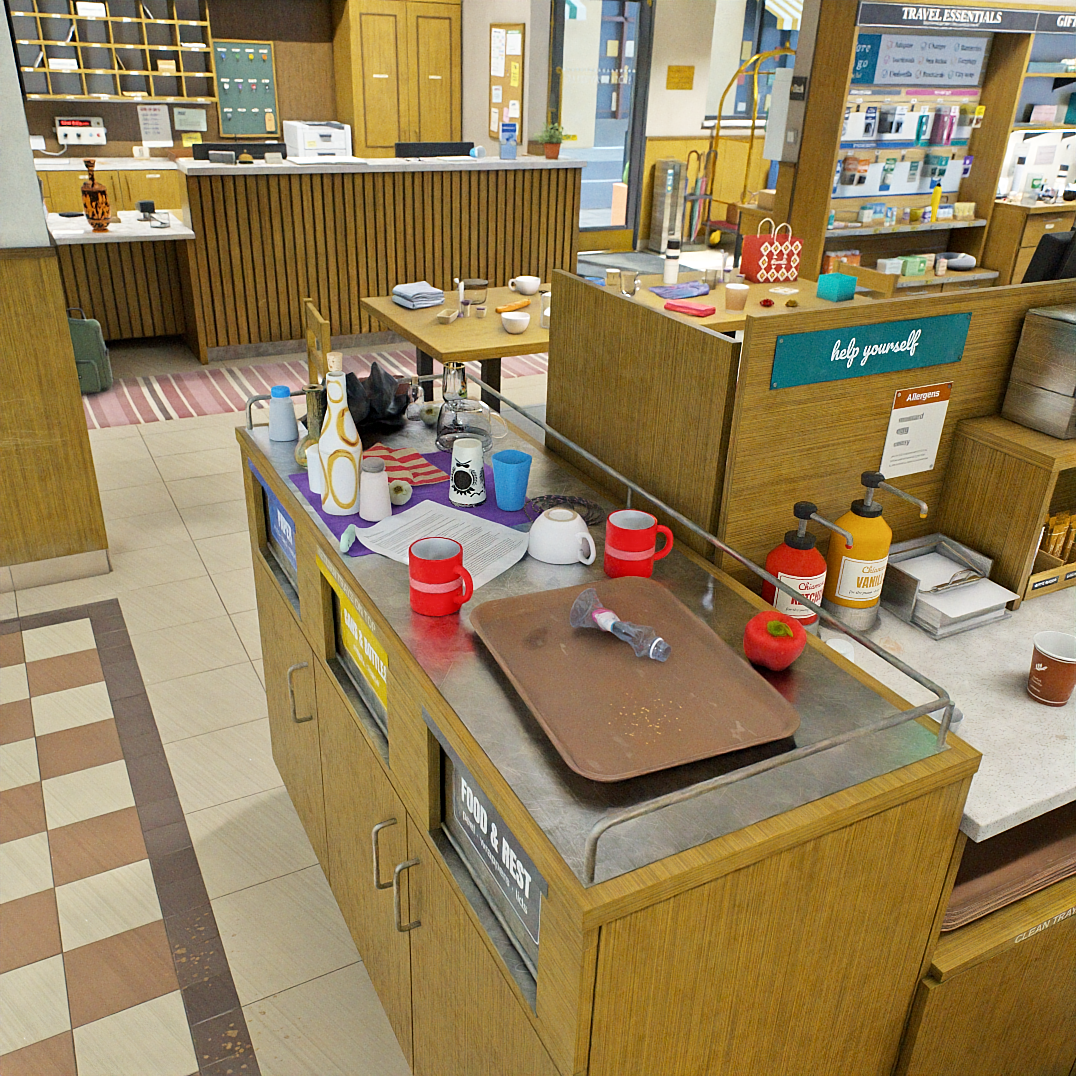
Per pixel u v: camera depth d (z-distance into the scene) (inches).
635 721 49.71
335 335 243.60
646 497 68.25
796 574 61.58
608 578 63.28
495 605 58.36
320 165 224.25
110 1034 77.40
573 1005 42.25
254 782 103.56
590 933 40.16
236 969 82.97
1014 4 242.63
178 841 95.70
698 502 66.19
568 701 51.02
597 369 74.56
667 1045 46.29
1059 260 74.97
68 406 130.23
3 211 118.53
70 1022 78.31
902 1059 58.59
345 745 71.31
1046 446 66.23
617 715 50.10
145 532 153.99
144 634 128.06
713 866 41.91
